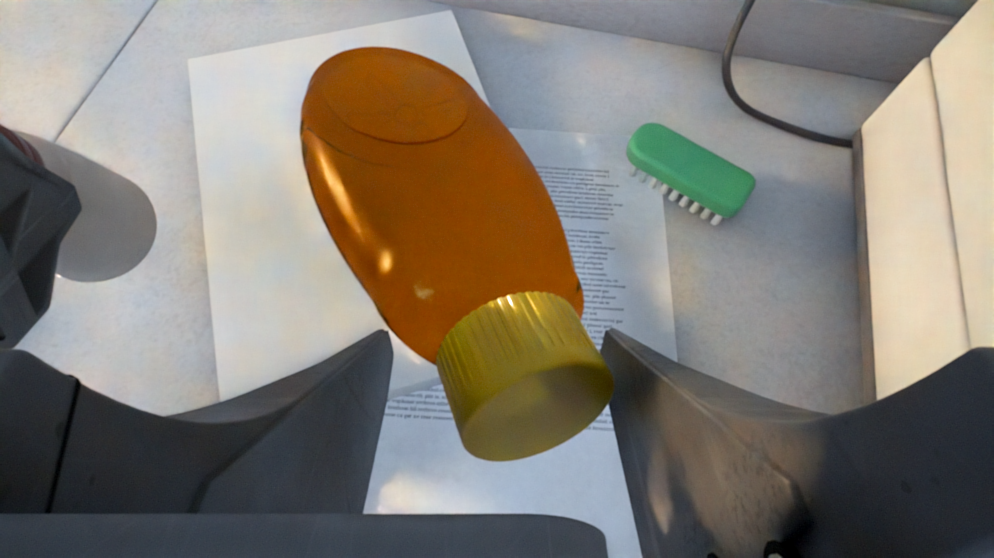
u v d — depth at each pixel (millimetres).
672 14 453
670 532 102
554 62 464
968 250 283
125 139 416
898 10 416
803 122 443
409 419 330
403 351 330
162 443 55
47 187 208
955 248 296
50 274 194
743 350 356
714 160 385
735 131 437
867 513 51
